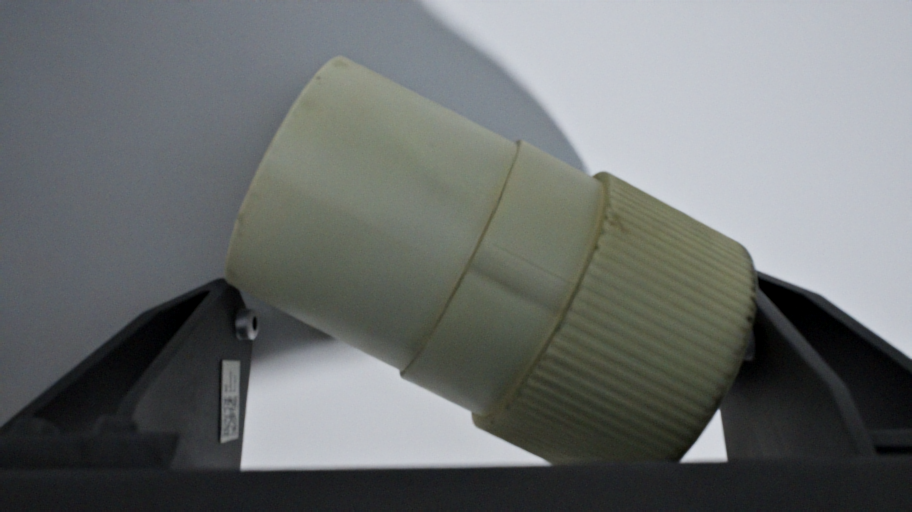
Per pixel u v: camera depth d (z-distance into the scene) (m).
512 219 0.102
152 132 0.137
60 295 0.140
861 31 0.150
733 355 0.102
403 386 0.150
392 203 0.100
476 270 0.100
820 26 0.149
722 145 0.150
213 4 0.135
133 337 0.109
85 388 0.104
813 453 0.088
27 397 0.142
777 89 0.149
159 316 0.112
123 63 0.135
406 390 0.150
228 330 0.119
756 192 0.152
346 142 0.101
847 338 0.103
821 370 0.087
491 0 0.141
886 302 0.159
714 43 0.147
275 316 0.145
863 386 0.105
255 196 0.100
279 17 0.137
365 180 0.100
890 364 0.099
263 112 0.139
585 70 0.145
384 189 0.100
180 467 0.062
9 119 0.134
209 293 0.117
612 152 0.148
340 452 0.150
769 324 0.101
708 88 0.148
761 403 0.104
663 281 0.102
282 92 0.139
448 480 0.054
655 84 0.146
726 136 0.150
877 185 0.155
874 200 0.155
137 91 0.136
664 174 0.149
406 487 0.053
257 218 0.101
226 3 0.135
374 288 0.103
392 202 0.100
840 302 0.158
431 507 0.052
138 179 0.138
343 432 0.150
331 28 0.138
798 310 0.109
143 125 0.137
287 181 0.099
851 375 0.106
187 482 0.055
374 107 0.105
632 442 0.105
